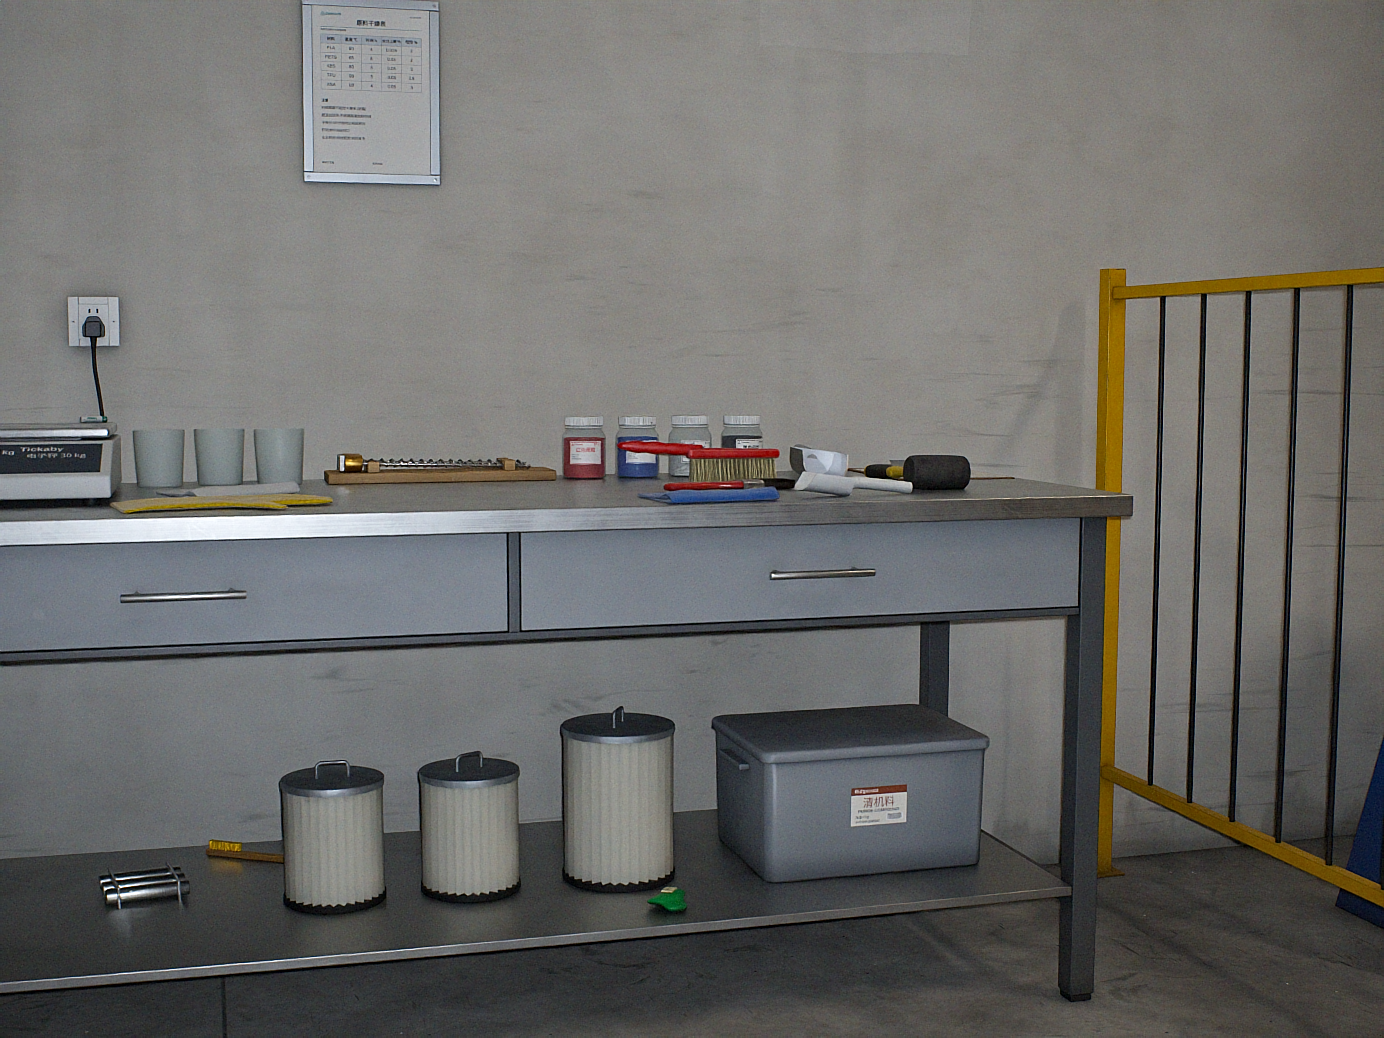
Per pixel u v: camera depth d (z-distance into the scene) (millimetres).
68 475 2453
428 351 3124
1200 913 3246
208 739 3074
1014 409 3461
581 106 3162
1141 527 3566
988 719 3506
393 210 3084
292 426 3068
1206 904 3300
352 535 2373
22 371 2932
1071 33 3424
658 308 3237
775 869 2792
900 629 3433
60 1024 2685
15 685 2974
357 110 3042
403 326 3107
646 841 2758
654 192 3215
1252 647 3668
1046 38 3410
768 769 2776
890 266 3359
